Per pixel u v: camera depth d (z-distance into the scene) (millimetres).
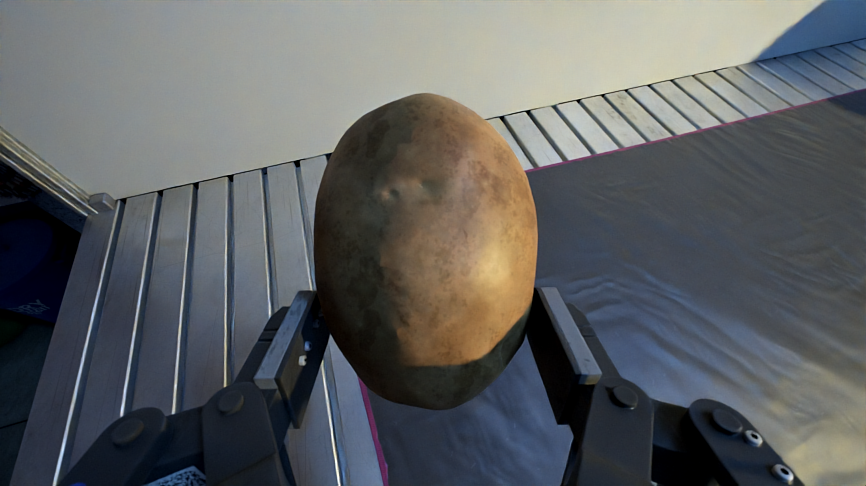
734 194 453
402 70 436
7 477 961
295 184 472
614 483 56
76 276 397
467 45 435
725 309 366
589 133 524
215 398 75
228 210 454
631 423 69
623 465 62
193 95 384
